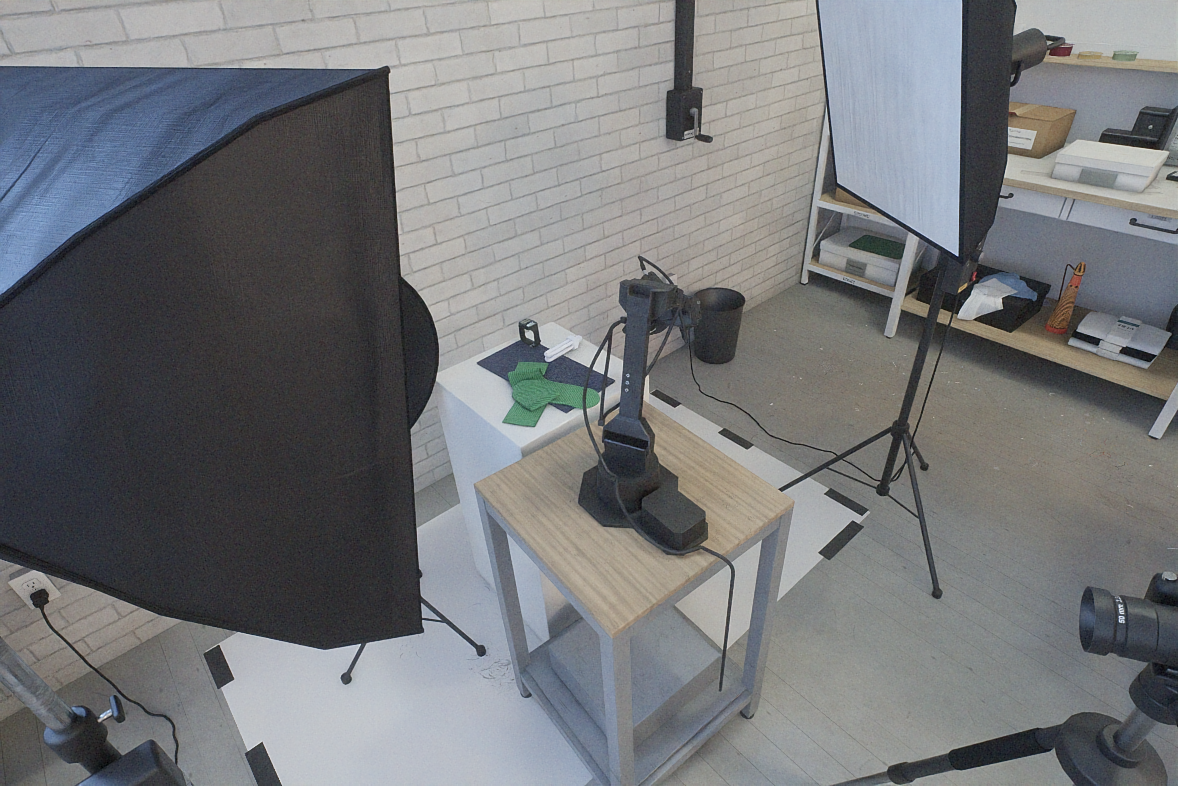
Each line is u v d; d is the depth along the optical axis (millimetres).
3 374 471
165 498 537
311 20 1678
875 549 2239
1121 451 2580
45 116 543
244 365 533
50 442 495
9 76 644
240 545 579
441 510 2490
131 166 485
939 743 1706
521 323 1826
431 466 2575
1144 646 740
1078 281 2830
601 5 2229
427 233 2146
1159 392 2571
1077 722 936
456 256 2255
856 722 1761
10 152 526
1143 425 2702
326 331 565
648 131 2611
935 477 2510
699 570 1188
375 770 1716
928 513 2361
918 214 1542
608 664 1162
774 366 3190
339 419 597
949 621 1998
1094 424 2722
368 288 584
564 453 1472
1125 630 749
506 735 1775
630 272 2884
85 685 1958
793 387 3038
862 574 2156
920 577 2135
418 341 1607
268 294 524
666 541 1229
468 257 2290
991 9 1175
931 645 1935
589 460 1448
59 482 506
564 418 1578
